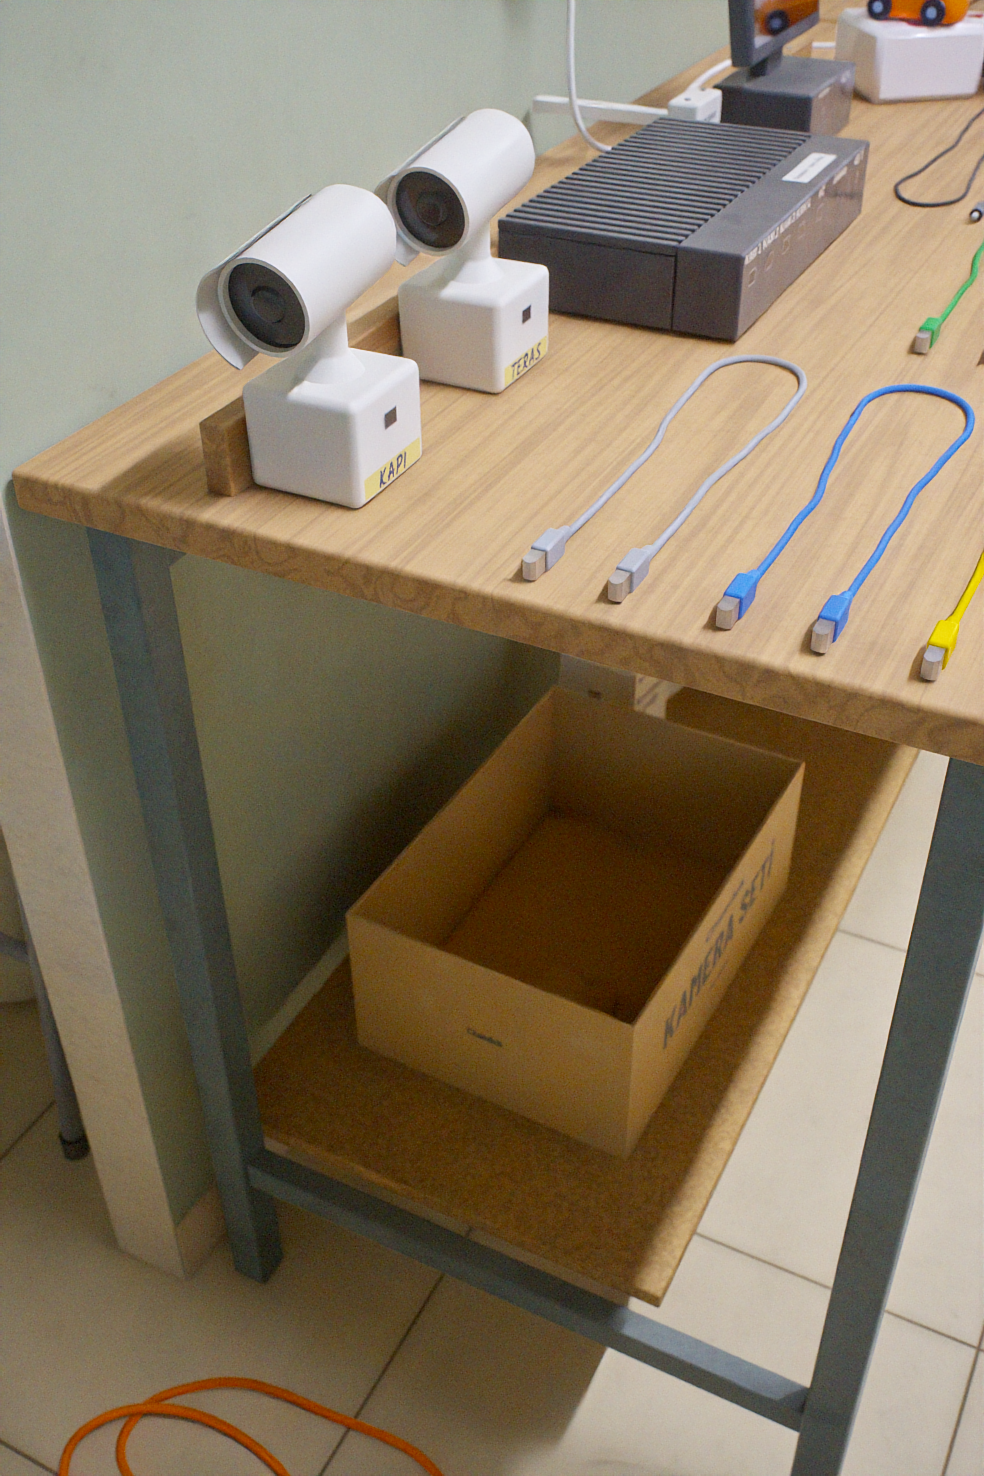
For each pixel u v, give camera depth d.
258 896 1.358
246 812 1.299
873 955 1.767
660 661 0.762
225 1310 1.405
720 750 1.509
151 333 1.011
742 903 1.404
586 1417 1.315
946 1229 1.463
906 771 1.726
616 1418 1.314
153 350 1.018
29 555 0.962
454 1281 1.427
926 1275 1.423
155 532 0.885
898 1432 1.299
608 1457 1.286
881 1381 1.337
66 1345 1.378
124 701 1.025
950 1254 1.441
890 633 0.752
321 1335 1.383
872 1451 1.285
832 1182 1.510
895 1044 0.863
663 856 1.608
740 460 0.906
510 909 1.545
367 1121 1.333
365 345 0.968
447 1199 1.265
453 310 0.969
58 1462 1.289
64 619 1.011
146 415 0.977
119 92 0.921
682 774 1.552
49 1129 1.579
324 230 0.795
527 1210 1.255
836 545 0.825
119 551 0.942
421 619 1.507
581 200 1.116
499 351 0.973
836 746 1.766
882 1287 0.990
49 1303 1.413
